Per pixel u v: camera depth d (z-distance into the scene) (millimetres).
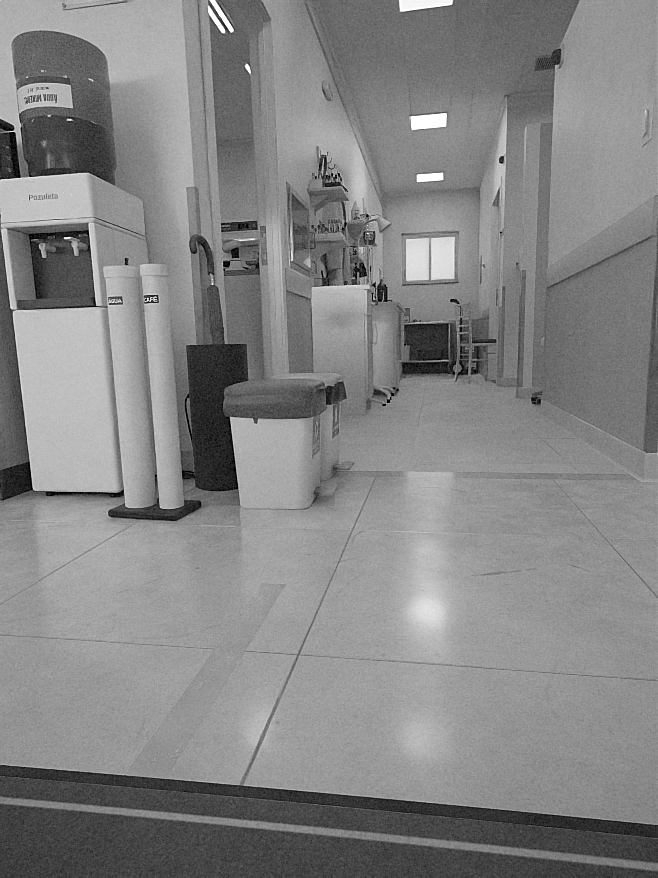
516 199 5693
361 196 6530
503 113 5857
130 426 1605
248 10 2787
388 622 973
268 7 2824
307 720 724
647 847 526
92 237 1697
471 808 579
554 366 3312
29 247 1836
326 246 3870
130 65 1959
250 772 638
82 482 1838
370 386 4033
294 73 3401
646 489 1786
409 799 595
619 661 839
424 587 1108
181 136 1969
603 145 2380
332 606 1038
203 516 1620
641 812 573
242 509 1680
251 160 6563
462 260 9031
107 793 606
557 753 656
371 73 5034
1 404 1849
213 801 591
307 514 1612
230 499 1795
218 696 779
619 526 1440
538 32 4454
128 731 713
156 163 1999
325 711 741
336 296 3828
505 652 870
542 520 1504
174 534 1468
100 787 615
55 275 1842
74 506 1763
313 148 3937
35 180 1698
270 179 3009
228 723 722
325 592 1100
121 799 597
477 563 1222
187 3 1934
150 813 578
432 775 627
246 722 723
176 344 2095
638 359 1957
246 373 1921
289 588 1120
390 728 705
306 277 3732
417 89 5373
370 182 7440
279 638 929
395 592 1089
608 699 751
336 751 667
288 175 3266
